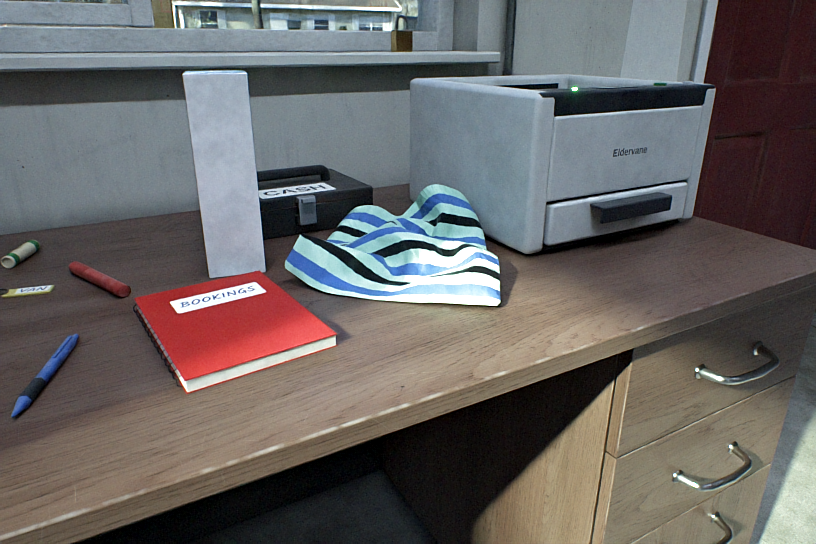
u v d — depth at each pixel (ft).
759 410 2.897
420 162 3.381
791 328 2.784
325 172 3.285
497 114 2.678
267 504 4.419
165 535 4.064
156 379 1.728
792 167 6.639
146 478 1.337
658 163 2.928
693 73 5.230
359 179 3.943
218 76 2.203
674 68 5.124
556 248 2.839
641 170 2.881
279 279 2.457
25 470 1.360
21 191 3.003
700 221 3.277
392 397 1.645
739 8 5.367
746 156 6.124
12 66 2.731
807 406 5.769
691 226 3.188
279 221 2.947
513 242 2.739
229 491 4.211
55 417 1.552
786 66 5.956
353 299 2.269
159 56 3.019
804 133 6.567
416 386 1.698
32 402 1.616
